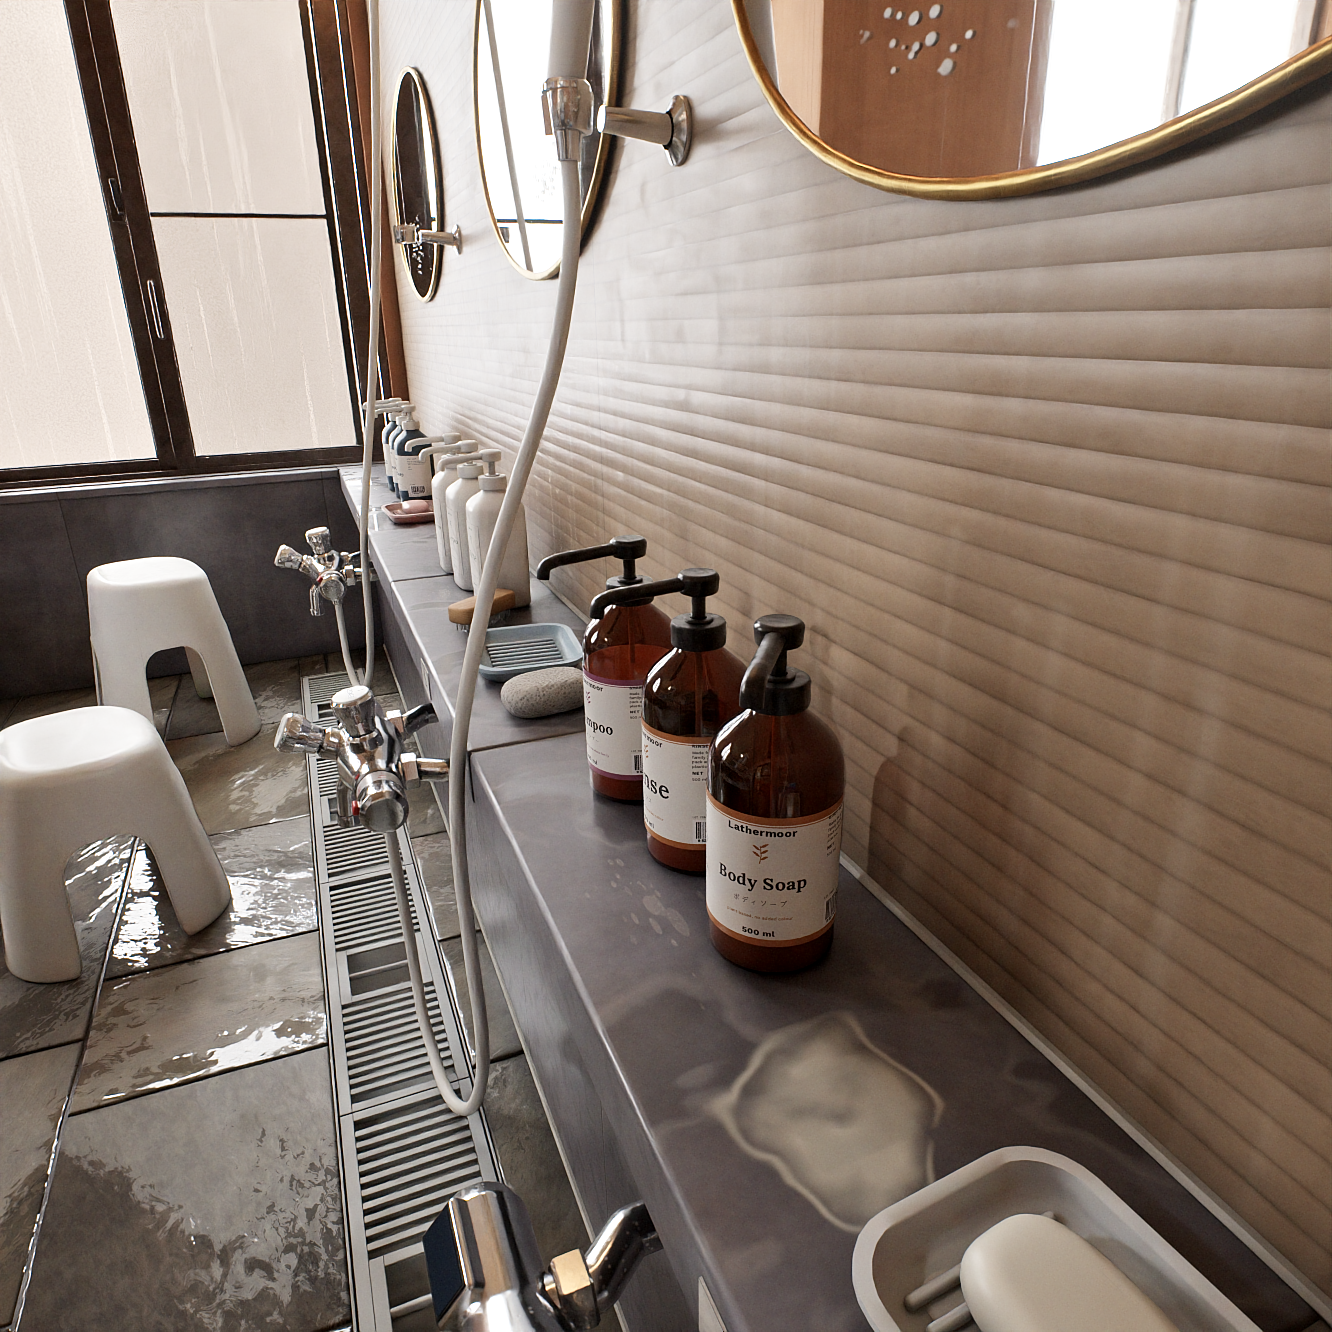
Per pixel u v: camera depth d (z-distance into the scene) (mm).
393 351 2320
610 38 728
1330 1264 320
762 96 554
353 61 2094
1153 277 328
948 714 479
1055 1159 364
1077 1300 295
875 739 548
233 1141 985
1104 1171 379
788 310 565
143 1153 972
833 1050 446
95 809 1224
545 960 572
